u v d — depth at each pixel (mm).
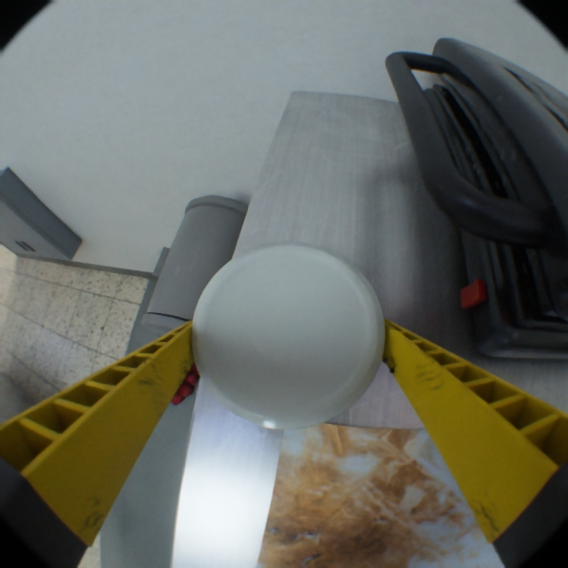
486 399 54
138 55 260
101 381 61
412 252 191
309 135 262
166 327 418
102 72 277
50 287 1278
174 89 330
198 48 261
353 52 247
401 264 188
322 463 134
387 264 189
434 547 95
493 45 158
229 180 534
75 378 1023
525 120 83
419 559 92
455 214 96
